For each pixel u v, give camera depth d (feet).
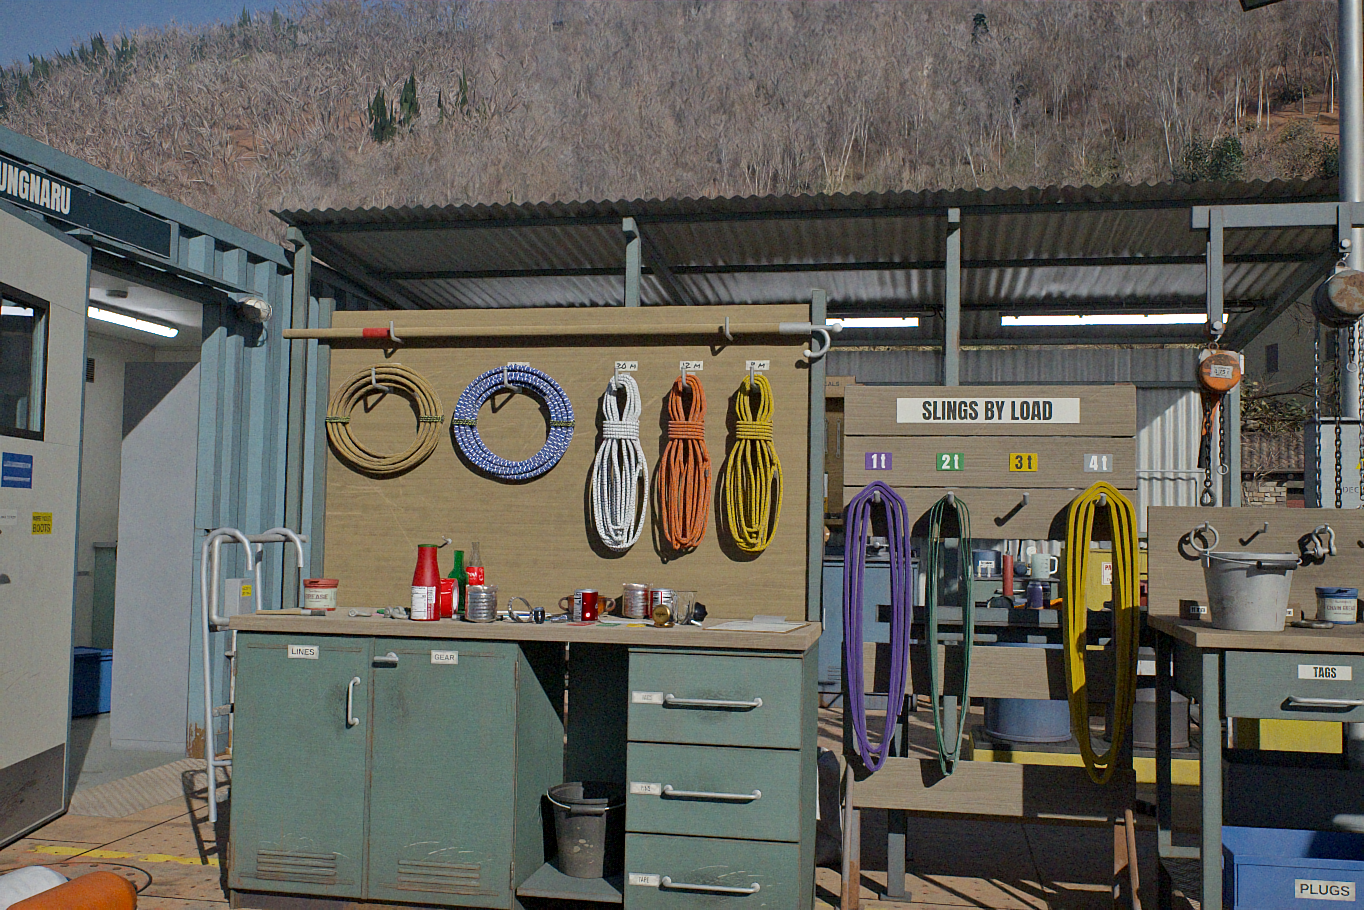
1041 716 18.625
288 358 21.003
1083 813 11.384
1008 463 11.675
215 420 18.718
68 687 14.951
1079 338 26.639
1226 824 11.906
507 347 12.855
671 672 10.848
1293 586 11.332
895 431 11.882
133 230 16.788
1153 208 18.276
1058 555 26.645
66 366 14.698
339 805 11.335
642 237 19.985
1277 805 11.841
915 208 18.910
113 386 28.741
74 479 14.994
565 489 12.660
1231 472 25.903
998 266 21.376
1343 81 16.665
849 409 11.973
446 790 11.158
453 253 22.150
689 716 10.798
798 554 12.193
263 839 11.452
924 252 21.338
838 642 25.028
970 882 12.859
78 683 22.084
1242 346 25.522
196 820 14.894
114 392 28.778
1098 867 13.519
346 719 11.368
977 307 24.210
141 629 19.080
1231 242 20.228
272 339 20.388
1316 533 11.198
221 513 19.063
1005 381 26.865
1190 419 26.264
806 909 11.100
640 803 10.835
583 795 11.973
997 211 18.684
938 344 27.175
